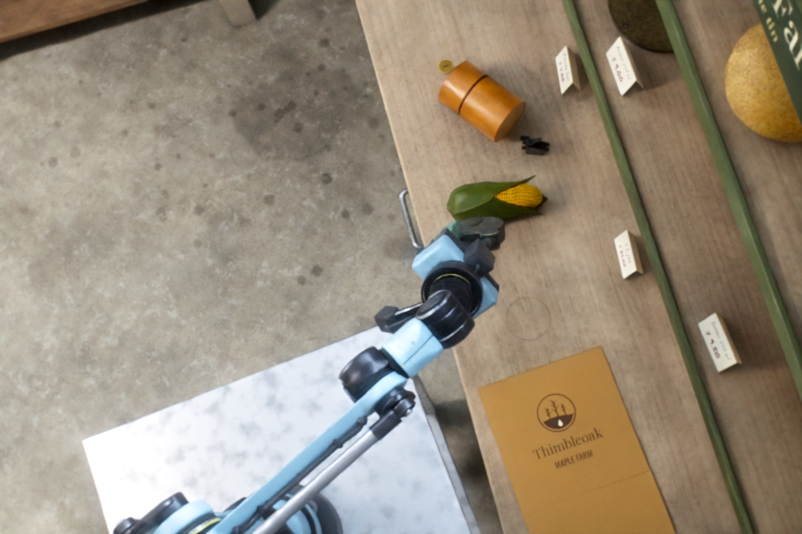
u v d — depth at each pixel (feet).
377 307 8.579
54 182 9.134
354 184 8.859
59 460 8.526
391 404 3.676
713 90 3.675
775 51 3.061
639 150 4.608
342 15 9.257
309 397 5.447
